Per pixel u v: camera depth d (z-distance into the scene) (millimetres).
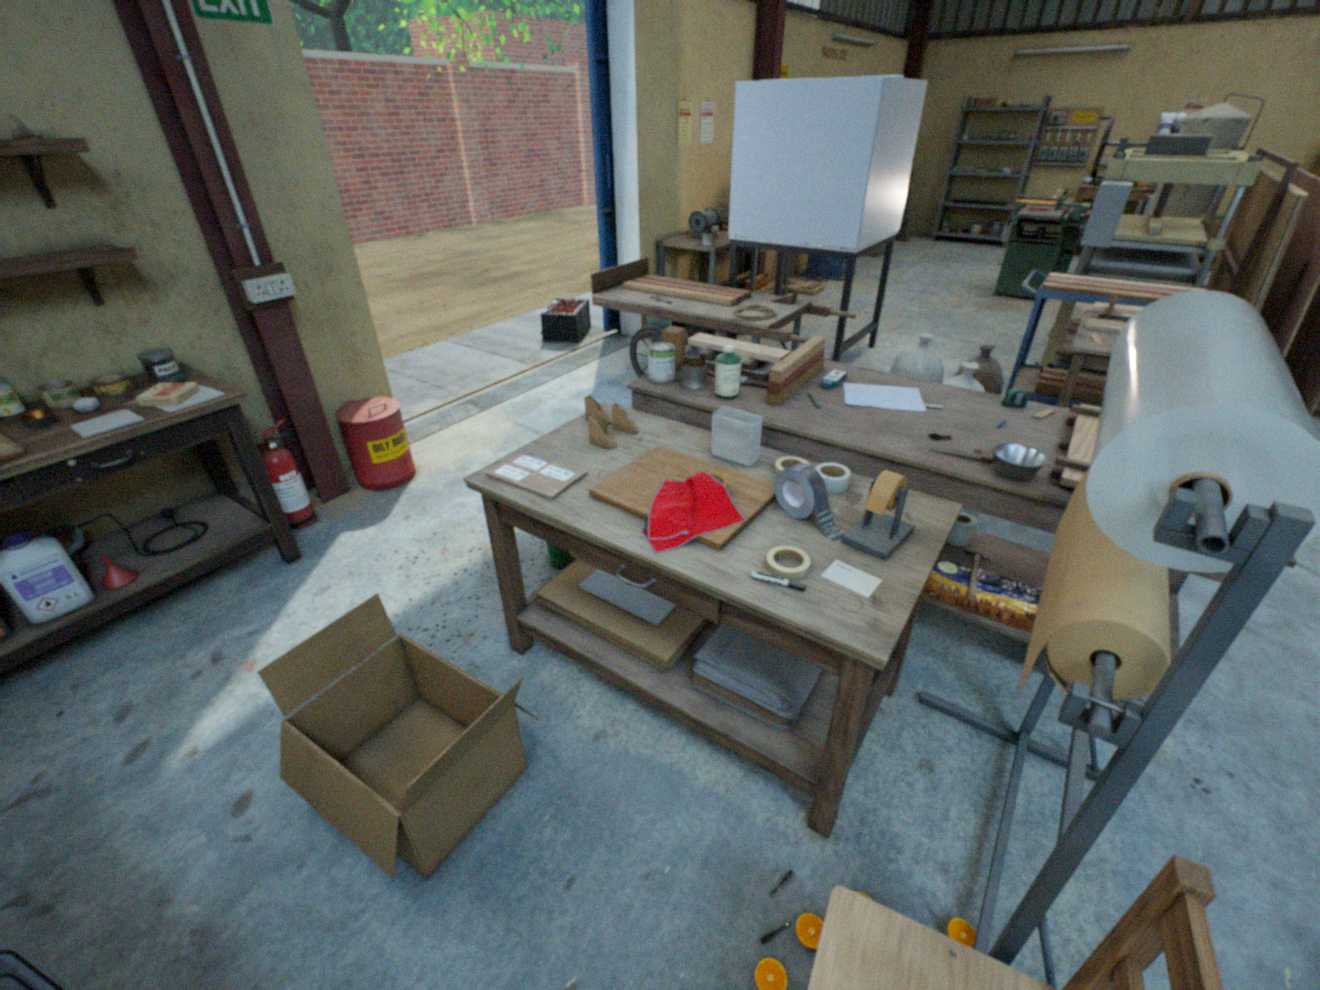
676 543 1571
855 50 7129
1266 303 4483
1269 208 3769
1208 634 709
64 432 2039
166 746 1937
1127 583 958
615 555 1635
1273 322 3987
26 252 2137
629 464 1881
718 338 2660
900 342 5202
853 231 3965
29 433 2034
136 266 2389
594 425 2006
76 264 2096
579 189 12558
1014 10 7866
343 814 1555
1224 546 640
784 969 1424
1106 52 7494
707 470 1847
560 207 12278
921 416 2147
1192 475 742
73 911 1541
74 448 1964
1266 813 1732
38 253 2162
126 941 1484
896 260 7976
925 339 3777
